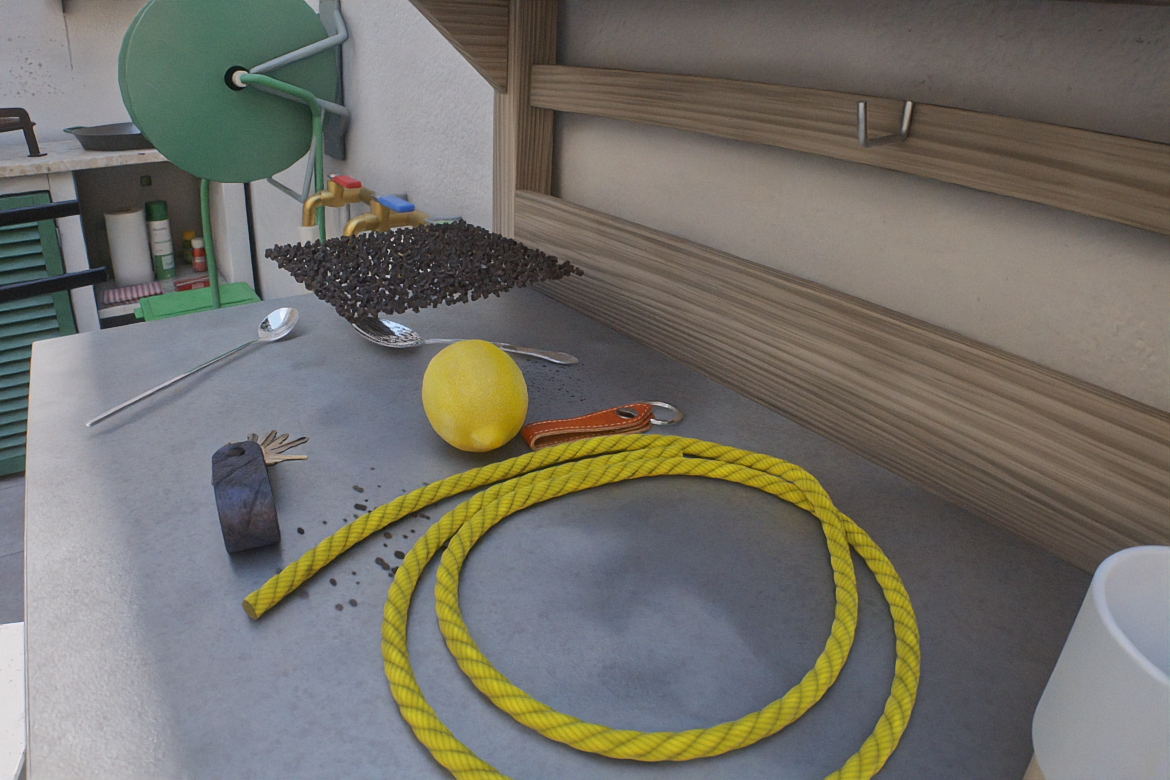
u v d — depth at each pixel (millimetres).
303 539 336
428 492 365
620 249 591
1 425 1699
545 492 376
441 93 912
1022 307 395
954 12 388
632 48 615
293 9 1053
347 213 1203
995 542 358
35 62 1838
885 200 455
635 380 527
